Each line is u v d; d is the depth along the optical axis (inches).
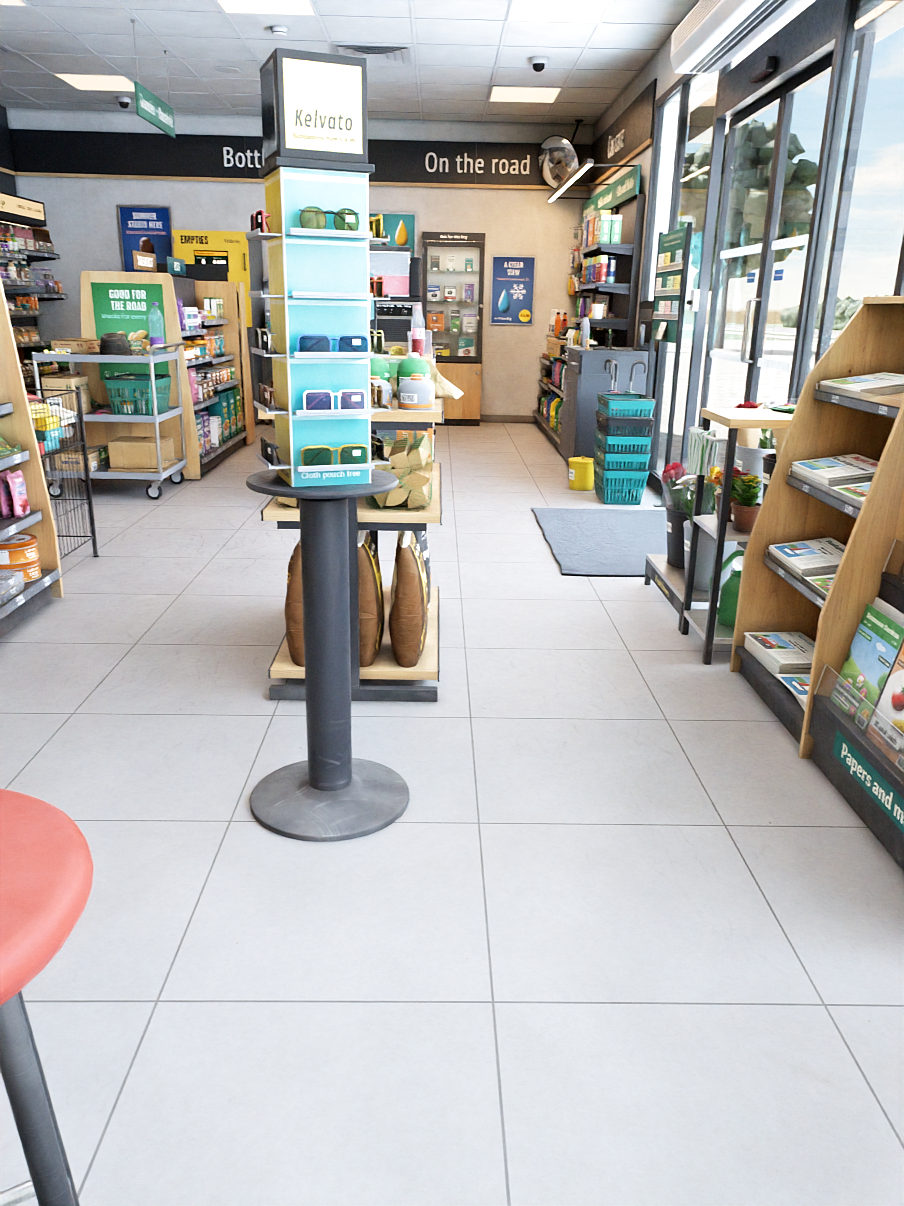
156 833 84.99
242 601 151.30
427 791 93.21
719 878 79.95
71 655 126.96
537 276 375.85
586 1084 58.52
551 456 306.29
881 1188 52.16
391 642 117.27
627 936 72.31
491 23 234.77
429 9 224.77
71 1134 54.43
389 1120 55.67
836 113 142.47
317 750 87.80
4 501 138.62
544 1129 55.28
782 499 118.35
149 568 168.86
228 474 262.52
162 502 224.29
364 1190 51.30
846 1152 54.30
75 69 292.10
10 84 315.29
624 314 289.73
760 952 70.87
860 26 138.19
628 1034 62.60
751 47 266.42
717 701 116.19
